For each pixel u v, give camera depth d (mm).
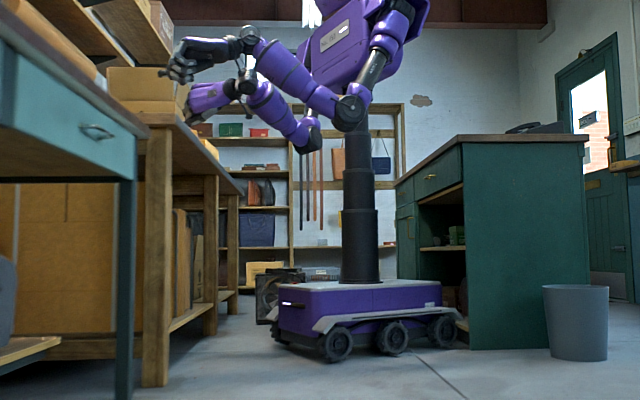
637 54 4044
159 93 2380
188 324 3261
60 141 1076
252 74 2147
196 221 5487
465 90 6149
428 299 2348
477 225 2305
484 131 6115
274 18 5316
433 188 2776
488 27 5480
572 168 2355
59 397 1603
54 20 2428
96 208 1821
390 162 5861
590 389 1600
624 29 4201
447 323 2313
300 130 2385
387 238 5930
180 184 2865
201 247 3143
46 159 1262
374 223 2374
